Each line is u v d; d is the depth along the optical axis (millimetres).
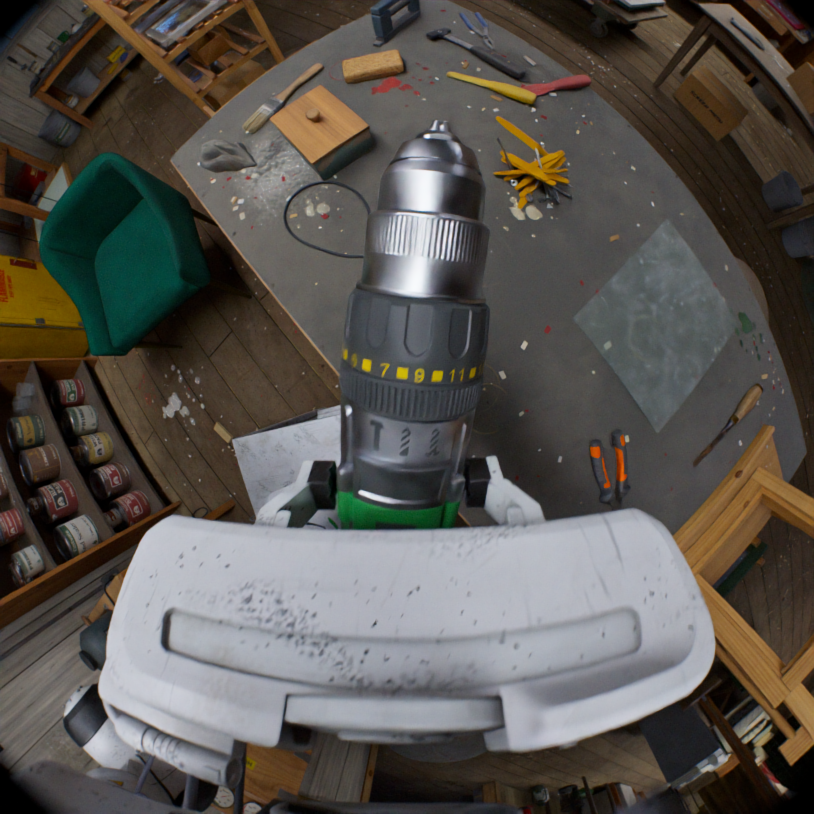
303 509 138
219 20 623
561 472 525
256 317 1417
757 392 449
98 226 848
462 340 109
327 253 516
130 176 682
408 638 76
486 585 88
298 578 90
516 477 530
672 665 51
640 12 741
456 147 90
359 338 111
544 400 516
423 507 128
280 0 1170
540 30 1123
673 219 461
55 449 1014
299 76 477
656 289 481
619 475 499
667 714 1417
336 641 76
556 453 522
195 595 81
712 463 501
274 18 1201
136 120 1340
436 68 460
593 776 1662
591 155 462
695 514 506
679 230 463
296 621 78
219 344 1441
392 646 75
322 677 67
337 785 1050
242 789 72
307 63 472
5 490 645
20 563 562
